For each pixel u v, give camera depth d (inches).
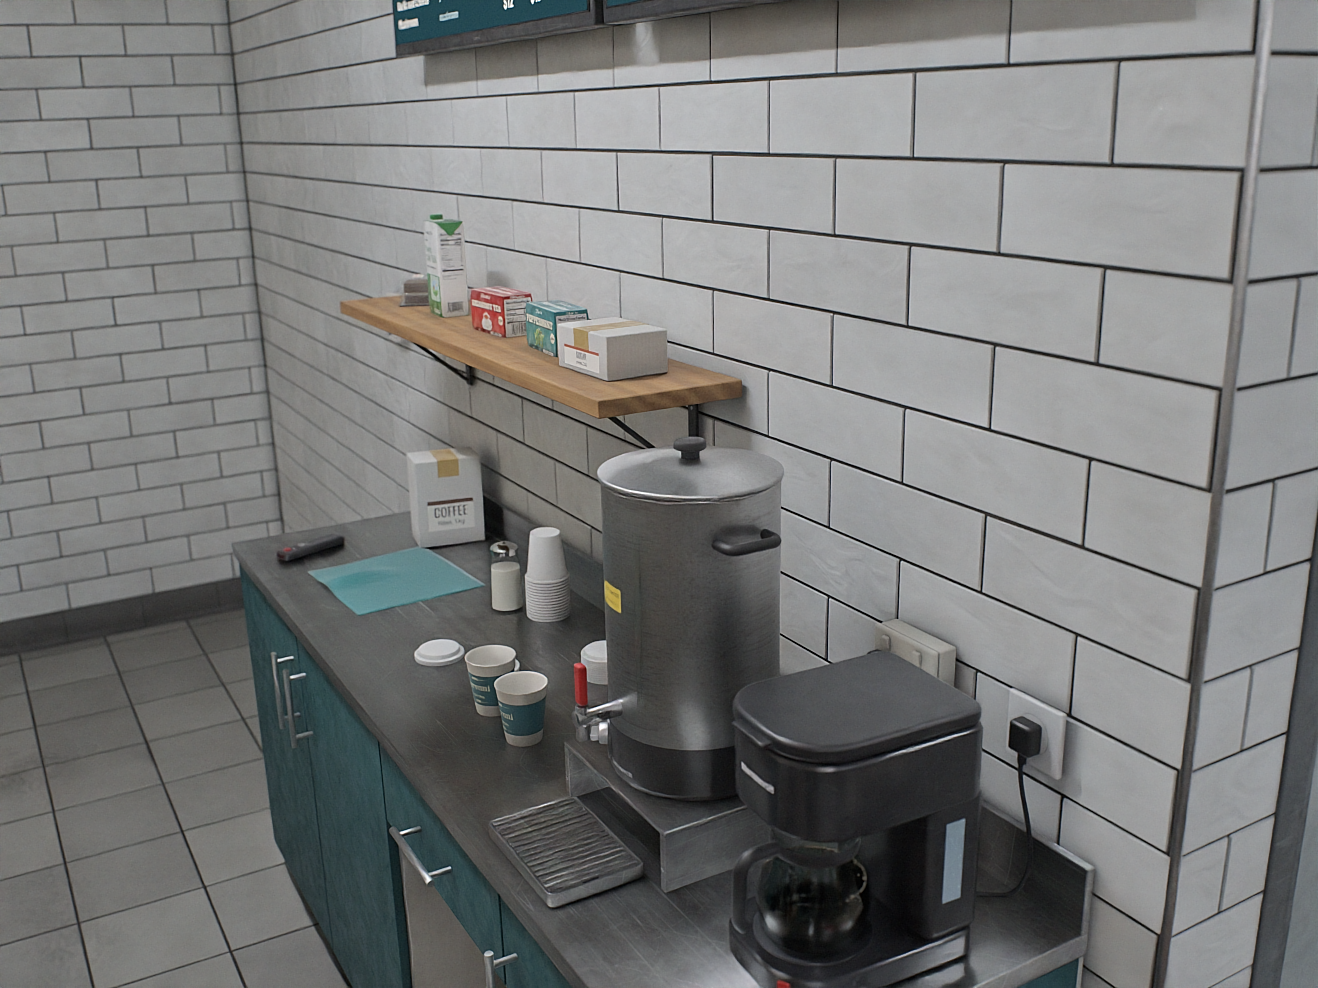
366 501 152.42
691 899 61.20
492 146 102.84
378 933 91.07
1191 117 46.49
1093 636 54.95
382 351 137.25
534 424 104.35
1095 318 52.01
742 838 63.44
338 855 98.67
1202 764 52.09
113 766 147.76
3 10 161.01
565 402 74.70
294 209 160.30
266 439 191.76
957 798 53.50
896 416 64.18
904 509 64.78
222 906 120.70
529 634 93.13
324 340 157.25
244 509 192.64
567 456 99.70
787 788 51.19
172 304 180.31
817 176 66.54
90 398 177.83
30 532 178.00
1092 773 56.28
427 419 127.80
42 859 128.97
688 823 61.62
